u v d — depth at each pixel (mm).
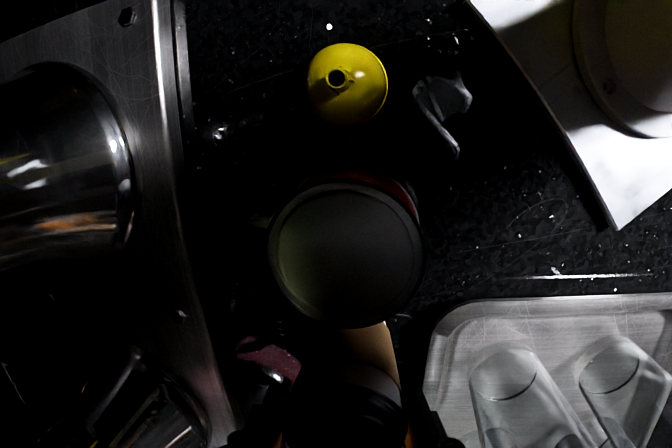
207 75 204
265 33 191
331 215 160
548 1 151
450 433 259
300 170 214
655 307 185
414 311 232
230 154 218
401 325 236
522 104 181
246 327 258
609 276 202
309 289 173
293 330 251
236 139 214
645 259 194
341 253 165
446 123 192
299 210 161
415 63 185
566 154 184
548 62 161
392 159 203
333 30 186
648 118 150
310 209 160
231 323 259
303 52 192
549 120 178
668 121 148
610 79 150
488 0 157
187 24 195
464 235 210
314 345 194
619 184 173
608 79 152
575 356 220
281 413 150
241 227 232
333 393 140
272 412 140
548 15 153
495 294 219
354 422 136
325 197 158
